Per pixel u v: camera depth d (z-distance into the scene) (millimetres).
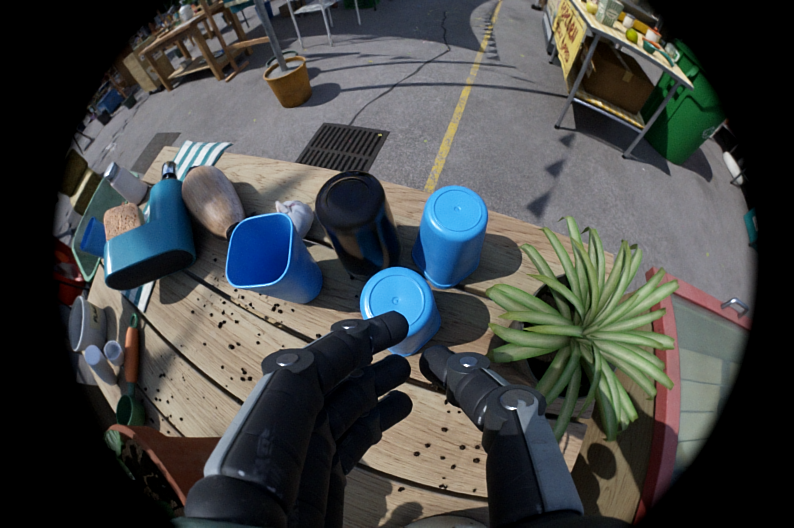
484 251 288
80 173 1224
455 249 200
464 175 1246
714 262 976
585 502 211
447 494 196
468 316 263
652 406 200
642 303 139
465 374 99
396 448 217
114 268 198
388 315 114
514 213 1158
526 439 56
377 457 214
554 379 138
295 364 69
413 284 176
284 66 1311
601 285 154
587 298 170
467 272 265
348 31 2052
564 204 1167
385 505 191
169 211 259
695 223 1090
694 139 982
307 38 2081
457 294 272
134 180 332
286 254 265
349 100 1526
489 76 1591
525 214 1154
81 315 239
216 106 1723
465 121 1395
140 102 2337
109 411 761
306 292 241
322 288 281
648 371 113
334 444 78
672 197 1169
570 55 967
